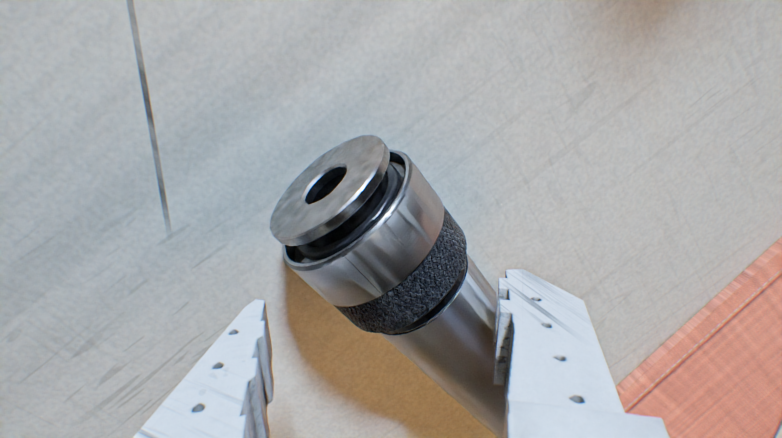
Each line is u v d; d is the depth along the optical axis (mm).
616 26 137
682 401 205
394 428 177
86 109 113
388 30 122
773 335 202
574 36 135
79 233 123
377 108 129
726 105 156
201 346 145
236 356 86
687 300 188
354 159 112
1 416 138
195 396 77
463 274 121
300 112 125
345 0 117
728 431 222
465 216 149
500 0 126
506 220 153
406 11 122
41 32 105
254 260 138
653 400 200
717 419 216
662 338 193
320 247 109
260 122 123
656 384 196
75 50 108
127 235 127
